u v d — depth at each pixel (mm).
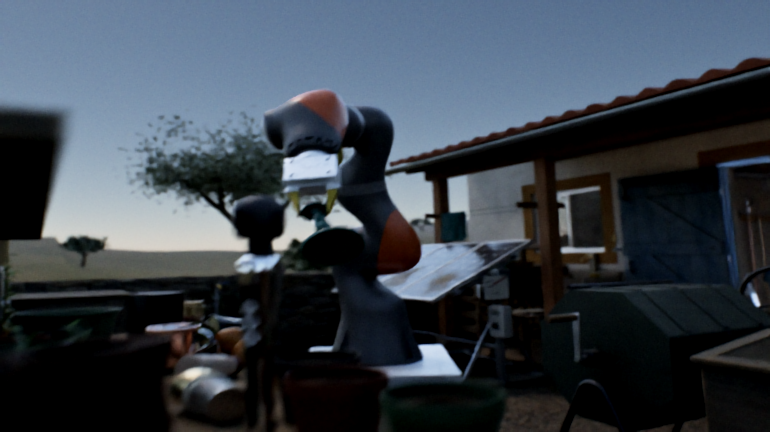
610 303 1886
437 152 5863
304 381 697
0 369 459
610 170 6803
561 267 5022
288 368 757
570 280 6473
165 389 493
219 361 1063
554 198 5092
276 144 1207
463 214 5807
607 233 6802
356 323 1592
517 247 4639
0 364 461
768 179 6747
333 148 1140
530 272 6470
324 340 5809
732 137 5618
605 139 4559
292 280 5745
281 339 5600
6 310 3526
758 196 6619
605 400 1826
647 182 6204
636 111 3830
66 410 432
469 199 9006
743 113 3670
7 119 329
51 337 1165
